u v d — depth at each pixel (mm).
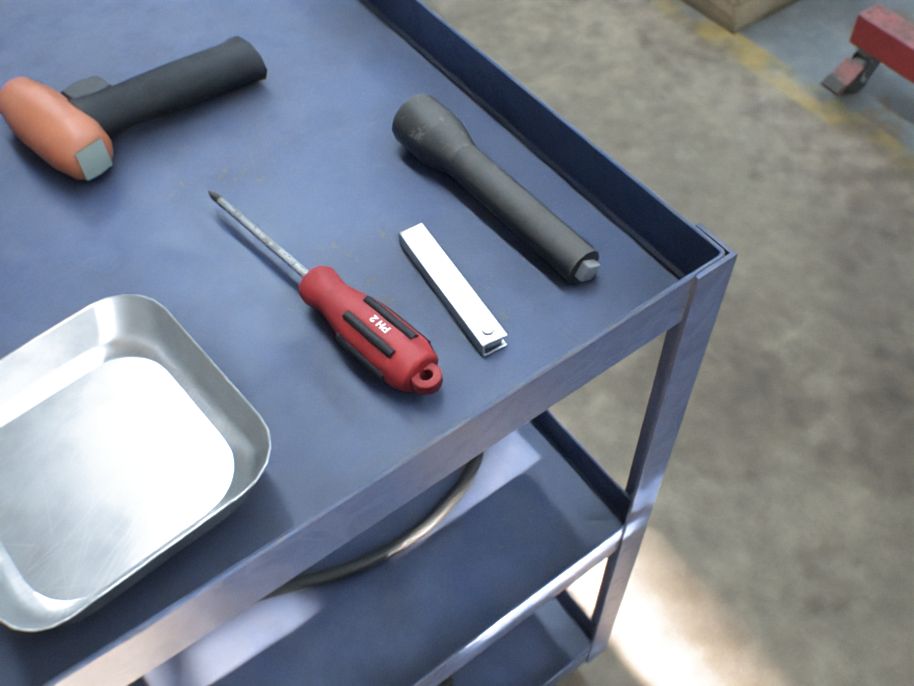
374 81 654
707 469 1368
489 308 531
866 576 1266
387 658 745
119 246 561
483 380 501
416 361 475
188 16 704
